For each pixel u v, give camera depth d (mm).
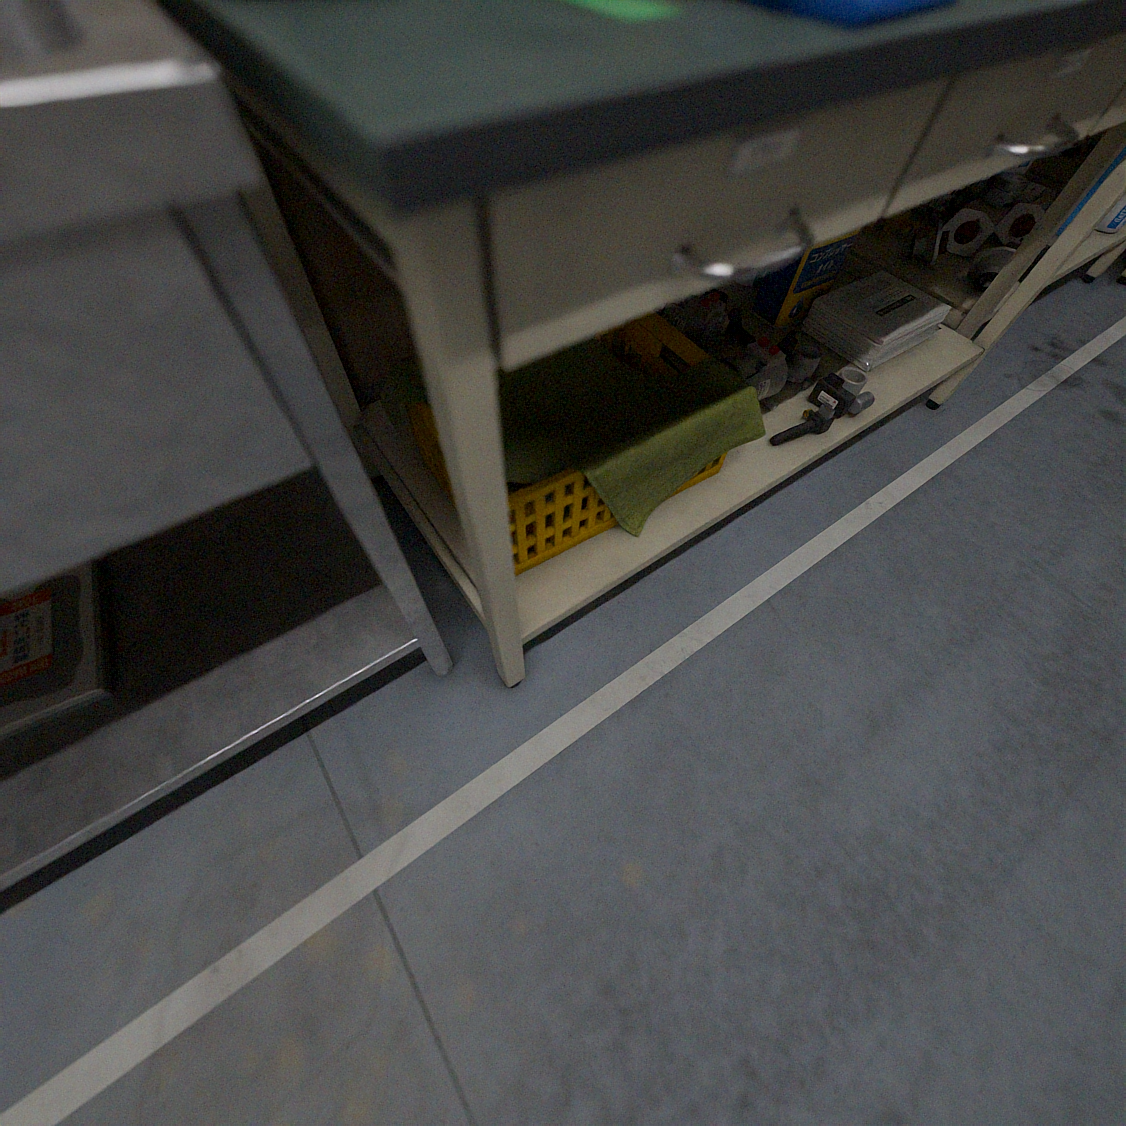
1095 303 1764
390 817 814
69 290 255
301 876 766
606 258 339
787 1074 664
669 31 294
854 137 398
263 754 860
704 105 265
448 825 810
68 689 686
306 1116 629
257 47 258
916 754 896
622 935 740
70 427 297
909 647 1011
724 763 877
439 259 274
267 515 893
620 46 273
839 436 1054
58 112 210
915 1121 644
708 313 1083
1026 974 730
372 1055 661
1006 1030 695
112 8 272
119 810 633
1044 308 1735
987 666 994
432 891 761
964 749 904
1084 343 1626
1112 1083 670
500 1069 658
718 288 1361
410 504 932
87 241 246
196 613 784
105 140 223
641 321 961
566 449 818
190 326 296
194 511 383
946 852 813
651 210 332
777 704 938
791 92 292
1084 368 1551
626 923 748
